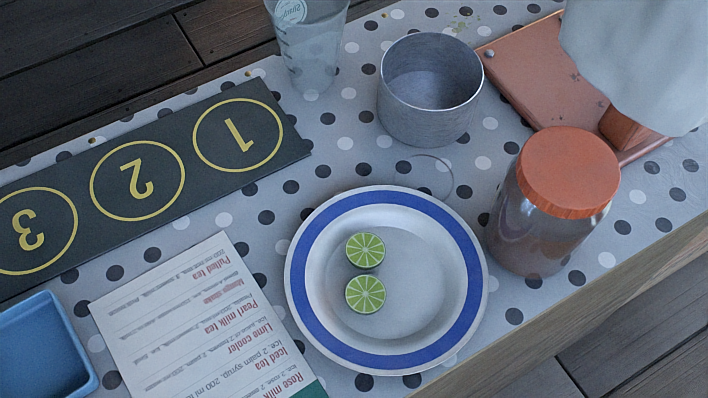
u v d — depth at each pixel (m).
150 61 1.503
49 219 0.672
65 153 0.717
